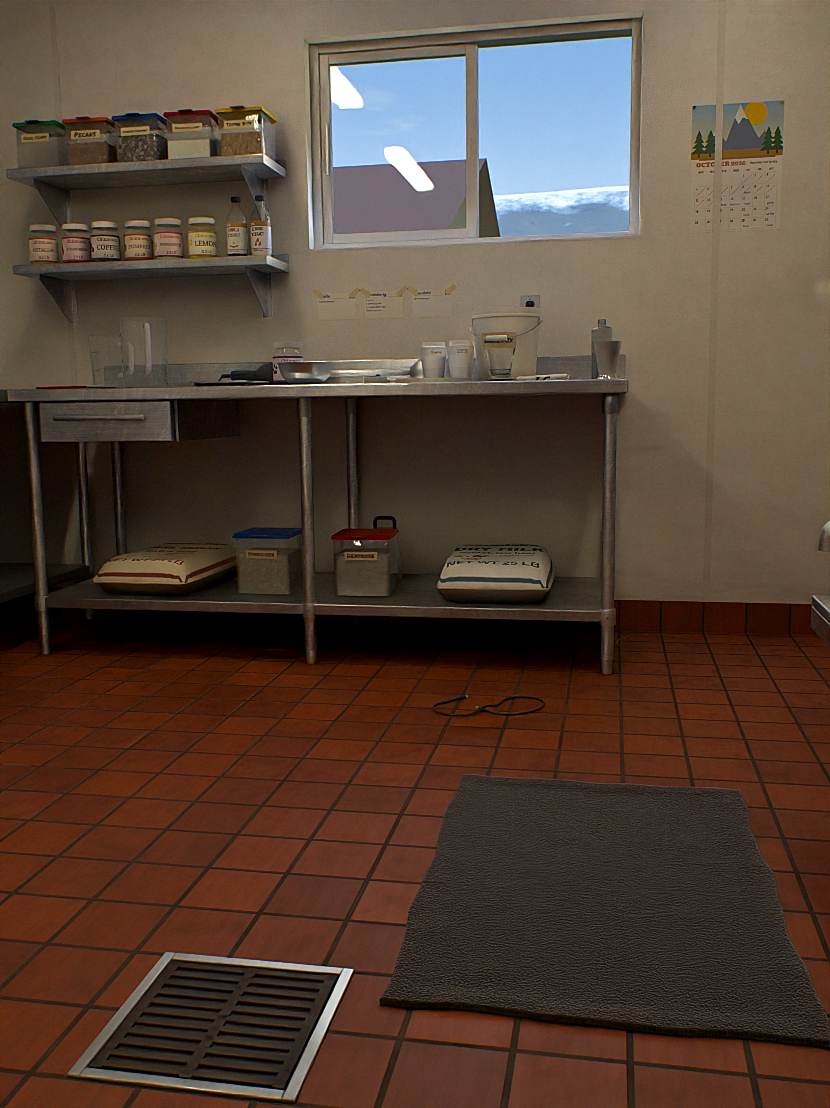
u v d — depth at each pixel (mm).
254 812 2164
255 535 3478
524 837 2007
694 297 3643
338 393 3212
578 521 3829
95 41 3914
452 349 3407
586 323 3724
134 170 3692
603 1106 1248
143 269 3749
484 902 1749
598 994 1473
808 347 3596
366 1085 1292
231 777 2369
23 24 3957
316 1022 1424
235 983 1523
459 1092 1277
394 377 3855
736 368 3650
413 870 1885
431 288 3810
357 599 3430
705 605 3779
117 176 3781
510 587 3282
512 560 3368
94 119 3732
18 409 4186
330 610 3354
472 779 2306
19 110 4008
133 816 2151
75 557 4231
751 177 3552
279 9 3771
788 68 3485
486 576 3304
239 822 2113
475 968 1544
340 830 2067
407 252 3808
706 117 3552
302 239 3873
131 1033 1401
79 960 1594
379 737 2639
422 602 3364
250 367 3954
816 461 3644
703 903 1735
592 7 3572
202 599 3467
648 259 3654
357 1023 1421
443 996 1465
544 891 1785
